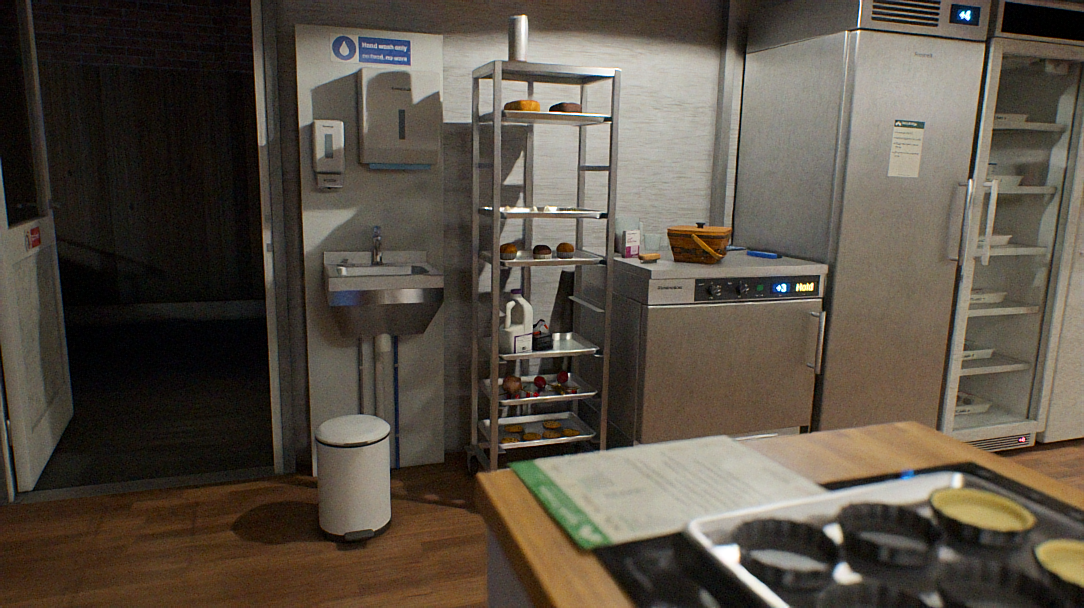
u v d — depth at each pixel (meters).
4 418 2.617
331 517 2.437
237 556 2.340
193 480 2.877
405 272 2.809
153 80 5.311
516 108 2.523
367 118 2.632
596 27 3.111
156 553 2.347
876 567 0.628
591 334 3.027
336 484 2.407
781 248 3.075
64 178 5.241
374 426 2.466
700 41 3.283
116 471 2.955
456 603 2.116
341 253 2.802
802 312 2.760
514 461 3.144
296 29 2.620
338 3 2.759
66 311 5.415
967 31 2.779
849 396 2.915
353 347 2.899
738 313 2.665
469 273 3.126
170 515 2.599
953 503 0.731
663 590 0.589
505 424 2.933
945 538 0.681
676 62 3.263
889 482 0.805
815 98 2.840
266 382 4.186
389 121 2.659
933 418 3.093
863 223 2.778
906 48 2.695
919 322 2.966
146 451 3.163
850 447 0.917
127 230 5.439
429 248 2.926
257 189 5.682
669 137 3.318
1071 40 2.962
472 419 2.907
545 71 2.441
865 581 0.606
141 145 5.362
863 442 0.935
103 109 5.240
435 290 2.600
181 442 3.272
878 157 2.744
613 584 0.603
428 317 2.687
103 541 2.413
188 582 2.190
